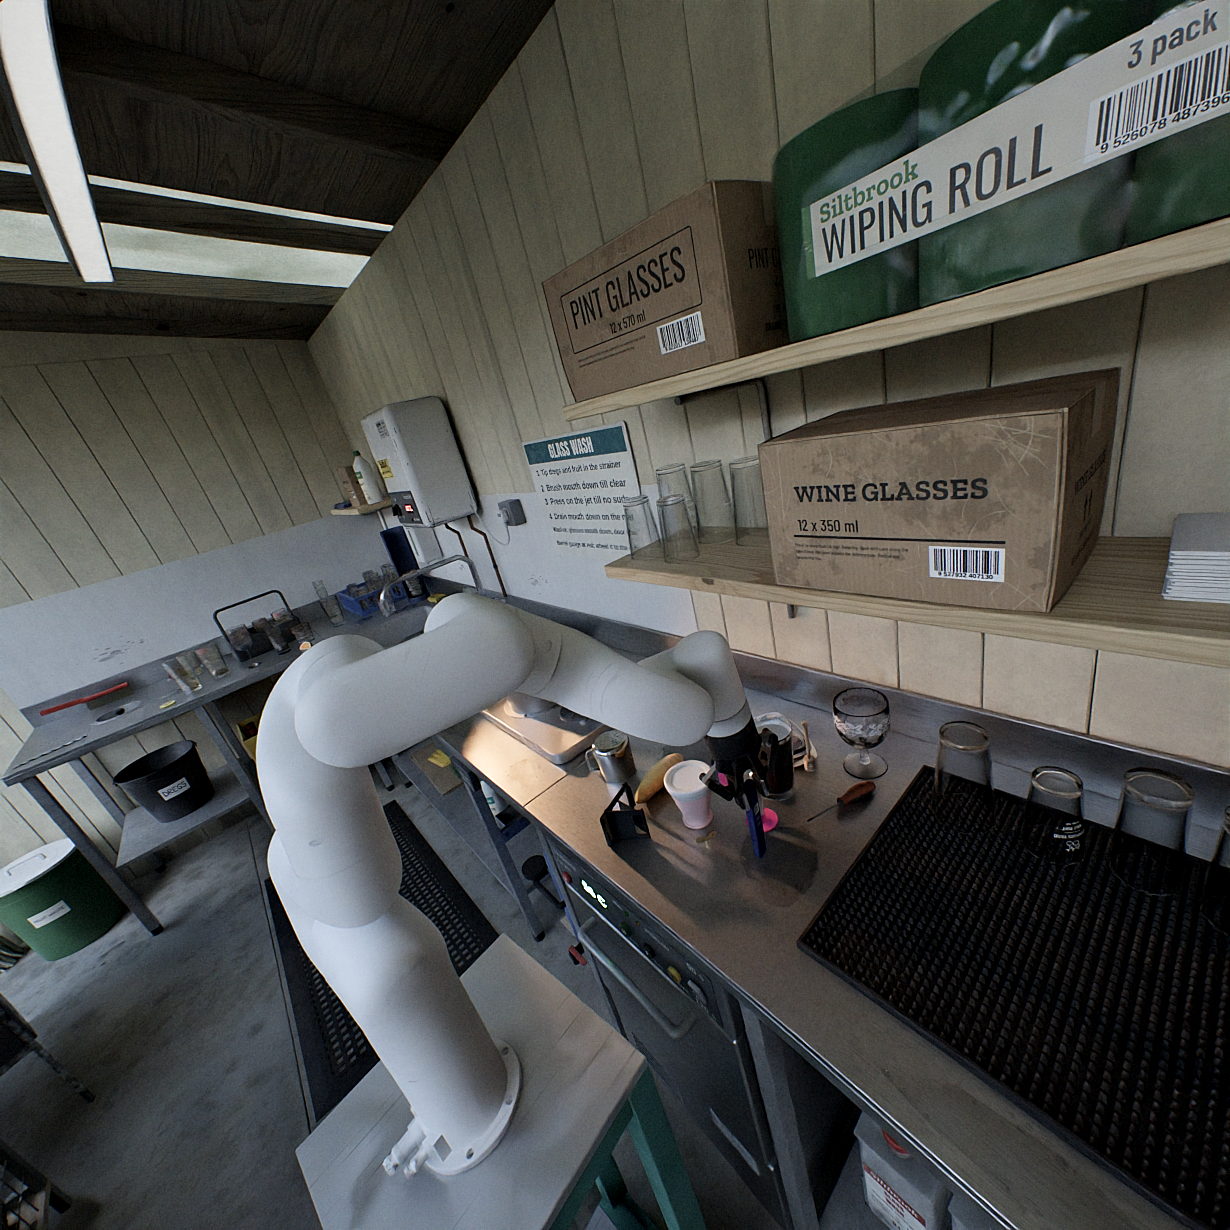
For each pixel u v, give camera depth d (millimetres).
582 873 1005
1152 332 596
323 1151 640
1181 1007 569
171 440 2516
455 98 1288
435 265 1594
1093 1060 545
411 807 2681
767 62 757
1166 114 391
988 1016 594
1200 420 597
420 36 1103
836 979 666
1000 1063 557
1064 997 591
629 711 560
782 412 962
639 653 1630
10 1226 1316
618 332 814
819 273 608
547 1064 663
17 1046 1571
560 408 1437
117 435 2401
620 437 1294
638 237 719
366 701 397
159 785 2324
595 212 1080
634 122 939
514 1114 624
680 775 943
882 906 732
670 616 1458
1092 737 799
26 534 2274
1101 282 419
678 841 929
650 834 958
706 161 874
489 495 1961
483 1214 555
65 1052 1886
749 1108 865
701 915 788
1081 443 523
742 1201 1151
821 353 598
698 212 645
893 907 719
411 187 1638
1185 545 514
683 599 1387
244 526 2740
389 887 506
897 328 532
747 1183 1084
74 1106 1702
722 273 655
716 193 626
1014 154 454
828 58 705
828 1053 599
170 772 2341
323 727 386
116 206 1470
